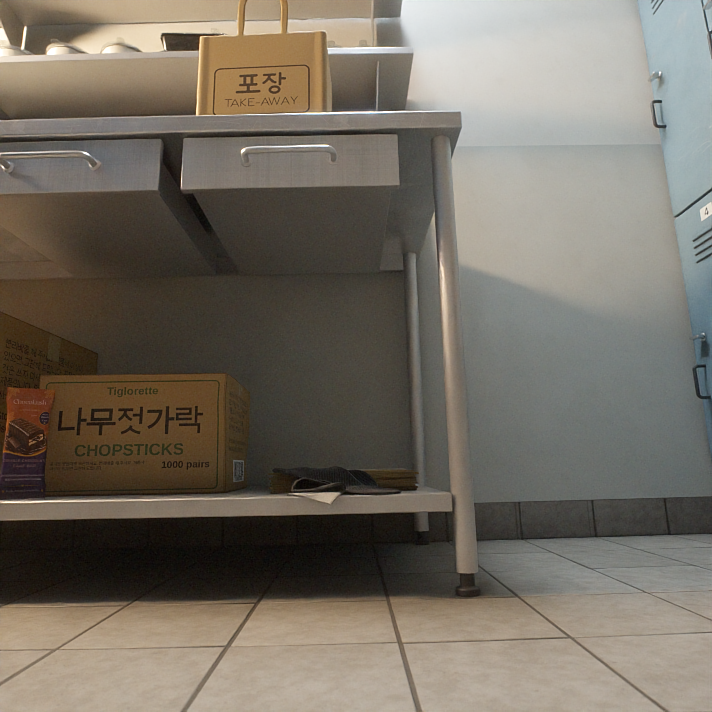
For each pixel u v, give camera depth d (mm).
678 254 1627
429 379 1544
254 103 1116
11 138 981
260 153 980
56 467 1032
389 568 1087
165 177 1042
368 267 1401
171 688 510
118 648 631
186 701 481
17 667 569
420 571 1049
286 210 1080
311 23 1795
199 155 979
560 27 1795
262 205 1057
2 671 558
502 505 1472
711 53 1385
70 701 483
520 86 1747
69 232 1154
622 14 1808
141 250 1259
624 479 1487
